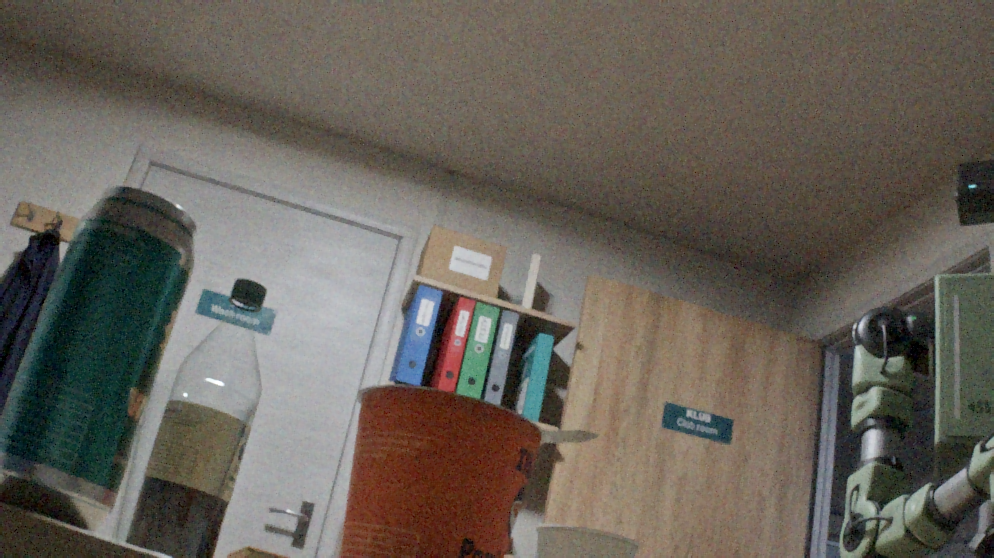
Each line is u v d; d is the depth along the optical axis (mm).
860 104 2367
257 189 3003
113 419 303
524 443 406
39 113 2909
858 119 2429
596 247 3267
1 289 2563
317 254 2987
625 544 567
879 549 1024
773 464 2883
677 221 3203
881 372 1199
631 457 2788
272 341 2839
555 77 2594
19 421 288
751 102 2486
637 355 2926
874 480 1105
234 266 2898
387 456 390
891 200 2753
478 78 2680
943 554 7703
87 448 293
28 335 2564
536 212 3257
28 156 2844
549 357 2778
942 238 2536
